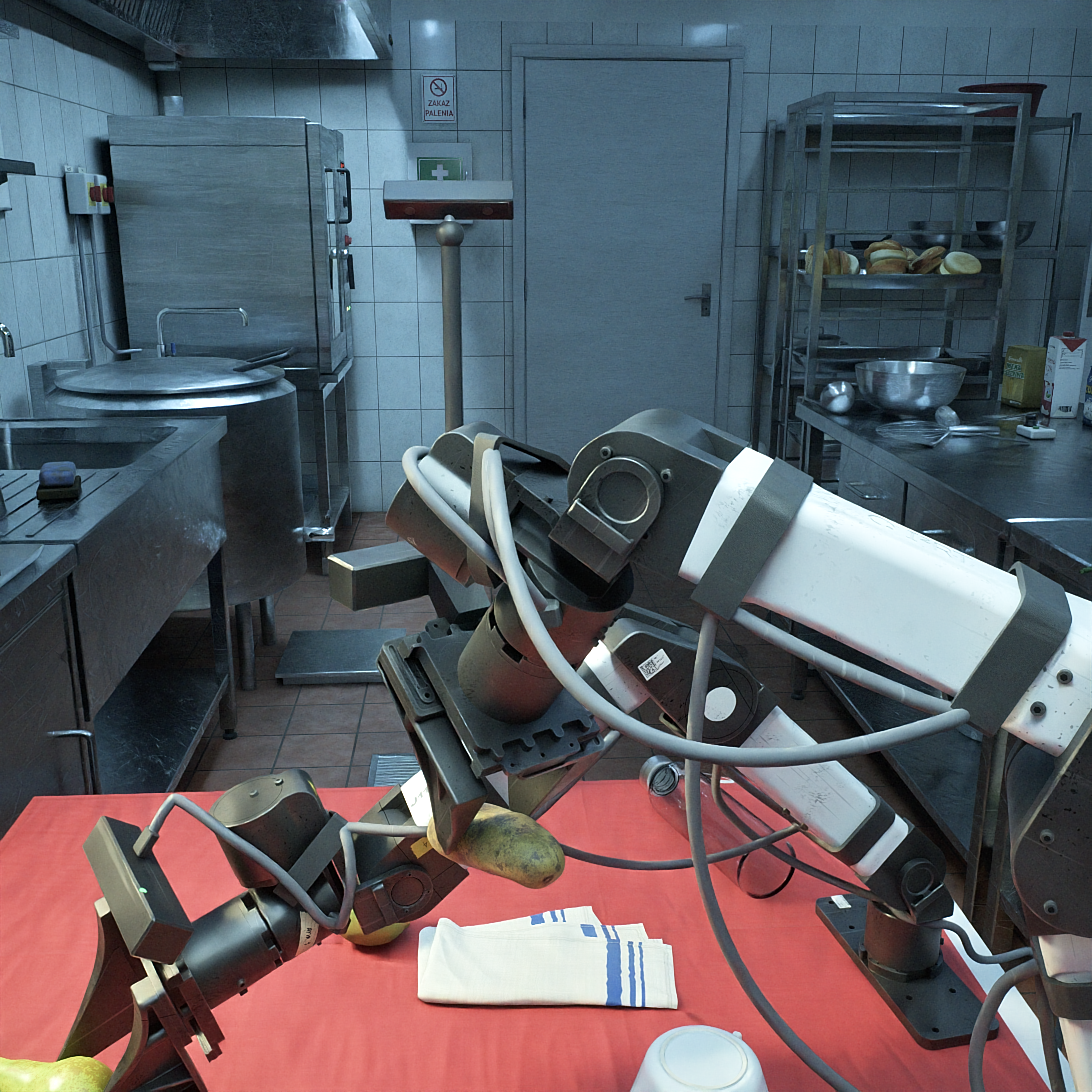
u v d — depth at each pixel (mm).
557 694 604
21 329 3392
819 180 3117
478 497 538
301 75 4976
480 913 1072
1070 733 474
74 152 3883
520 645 565
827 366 3302
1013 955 989
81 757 1876
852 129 4934
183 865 1151
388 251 5209
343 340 4735
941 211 5330
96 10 3699
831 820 896
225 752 3048
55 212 3692
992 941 2103
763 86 5120
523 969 978
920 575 487
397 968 994
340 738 3130
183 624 4007
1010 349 3118
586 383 5444
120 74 4423
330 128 5045
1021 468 2344
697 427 545
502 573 534
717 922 573
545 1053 893
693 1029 830
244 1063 882
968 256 3334
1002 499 2085
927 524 2342
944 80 5166
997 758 2097
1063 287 5471
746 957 1009
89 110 4047
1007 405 3137
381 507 5543
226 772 2938
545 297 5317
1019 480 2236
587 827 1224
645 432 505
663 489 504
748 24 5043
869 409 3068
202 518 2734
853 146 5220
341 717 3262
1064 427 2806
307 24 4771
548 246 5254
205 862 1157
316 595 4317
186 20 4616
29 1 3502
